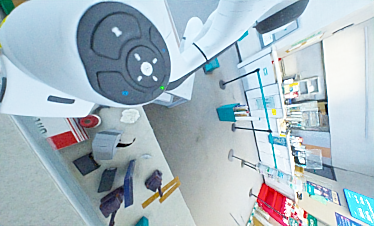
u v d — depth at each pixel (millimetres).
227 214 2266
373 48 2334
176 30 1727
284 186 3182
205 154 1946
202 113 1974
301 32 1927
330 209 2624
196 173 1771
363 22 2321
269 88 2565
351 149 3198
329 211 2596
